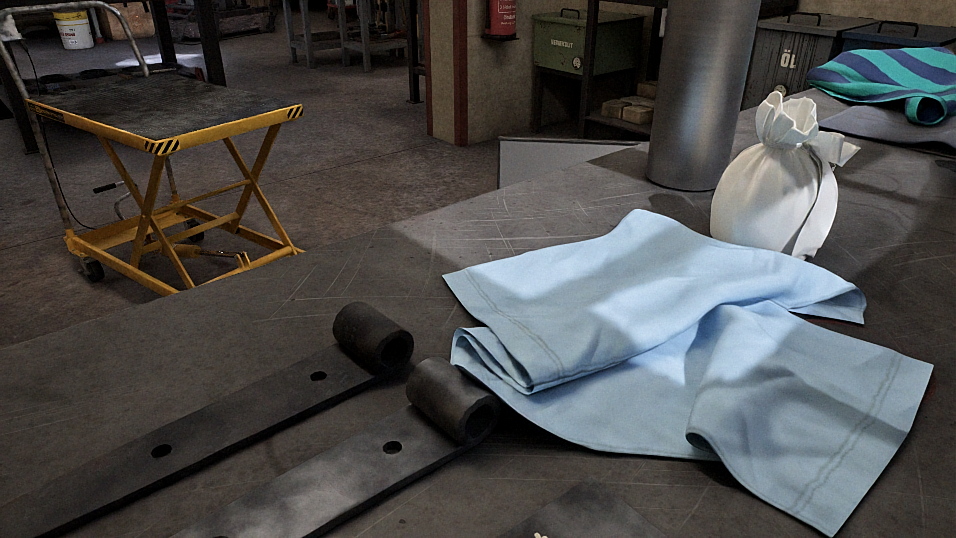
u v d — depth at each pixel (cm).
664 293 39.7
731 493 27.8
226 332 38.4
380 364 34.0
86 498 26.8
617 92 389.4
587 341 34.3
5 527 25.5
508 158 171.3
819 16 249.4
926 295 42.5
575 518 26.0
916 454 29.8
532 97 381.9
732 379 31.1
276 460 29.4
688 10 52.1
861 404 31.3
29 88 382.3
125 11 658.6
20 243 251.3
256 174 209.5
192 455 28.9
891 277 44.6
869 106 82.5
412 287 43.1
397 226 51.6
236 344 37.3
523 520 26.5
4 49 196.9
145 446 29.4
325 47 544.7
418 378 30.9
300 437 30.7
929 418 32.0
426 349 36.9
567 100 403.1
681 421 31.4
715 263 41.9
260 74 522.6
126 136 165.2
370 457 28.9
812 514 26.5
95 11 667.0
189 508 27.0
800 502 27.1
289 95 461.5
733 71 53.5
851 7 282.0
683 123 55.8
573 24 334.9
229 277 44.2
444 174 320.7
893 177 61.9
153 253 244.3
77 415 31.9
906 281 44.1
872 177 61.9
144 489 27.4
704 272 40.9
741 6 51.0
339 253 47.5
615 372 34.5
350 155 345.7
